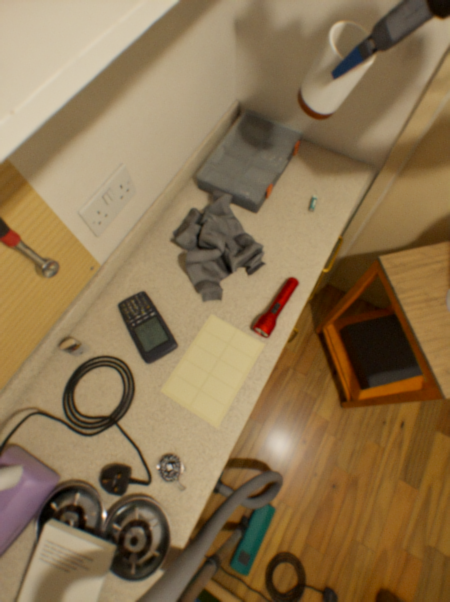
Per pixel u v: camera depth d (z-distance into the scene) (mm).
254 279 766
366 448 1428
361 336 1374
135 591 538
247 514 1333
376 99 756
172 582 438
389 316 1409
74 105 485
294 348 1608
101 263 728
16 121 197
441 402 1502
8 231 426
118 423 632
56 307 640
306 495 1359
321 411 1490
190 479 603
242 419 643
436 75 647
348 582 1244
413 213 1063
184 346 703
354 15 643
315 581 1246
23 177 451
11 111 192
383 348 1353
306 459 1412
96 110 525
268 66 818
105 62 234
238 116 986
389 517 1326
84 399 661
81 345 665
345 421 1472
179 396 661
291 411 1491
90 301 729
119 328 720
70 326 705
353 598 1225
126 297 750
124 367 686
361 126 829
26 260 521
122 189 662
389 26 365
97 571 507
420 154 884
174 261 787
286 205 851
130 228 768
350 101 790
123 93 559
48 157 485
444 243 917
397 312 873
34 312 592
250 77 868
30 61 211
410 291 859
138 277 770
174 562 503
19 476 537
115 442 628
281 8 695
